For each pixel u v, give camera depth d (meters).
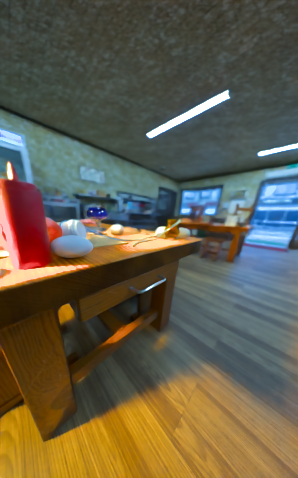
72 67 1.191
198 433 0.389
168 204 5.157
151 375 0.525
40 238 0.209
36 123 1.934
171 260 0.443
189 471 0.330
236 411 0.437
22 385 0.274
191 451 0.358
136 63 1.137
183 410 0.434
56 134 2.124
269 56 1.047
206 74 1.199
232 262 1.950
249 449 0.366
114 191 3.120
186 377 0.523
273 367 0.574
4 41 1.028
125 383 0.496
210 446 0.368
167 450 0.358
